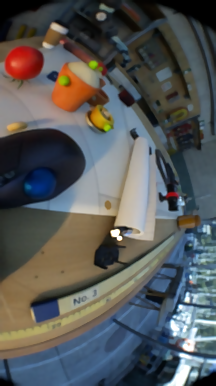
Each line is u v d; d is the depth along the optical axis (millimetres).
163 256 381
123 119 331
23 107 97
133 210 158
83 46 545
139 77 1158
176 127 2164
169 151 3136
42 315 69
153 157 317
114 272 167
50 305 80
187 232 9396
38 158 74
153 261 295
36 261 91
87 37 454
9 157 62
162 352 870
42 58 62
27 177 70
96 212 163
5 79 69
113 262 166
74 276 116
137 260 221
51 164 83
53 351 400
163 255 382
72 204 136
